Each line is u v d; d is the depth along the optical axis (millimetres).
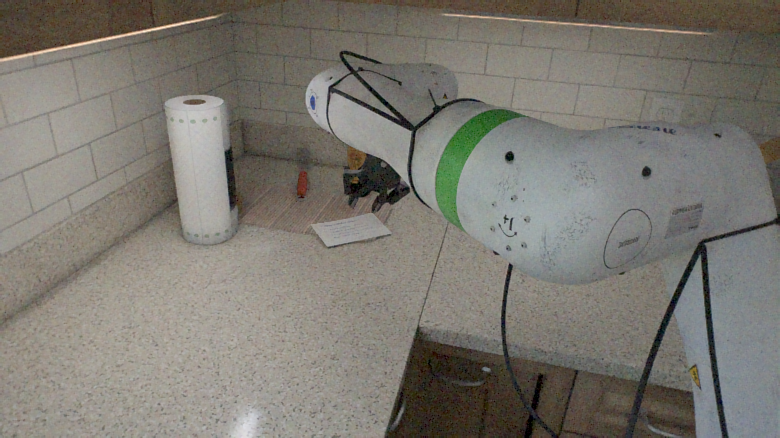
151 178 1144
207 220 1053
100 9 530
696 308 498
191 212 1044
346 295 946
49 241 901
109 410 694
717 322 485
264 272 999
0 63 780
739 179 462
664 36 1176
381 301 934
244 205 1236
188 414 694
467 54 1291
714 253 478
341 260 1049
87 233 984
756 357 474
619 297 979
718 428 500
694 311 500
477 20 1253
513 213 406
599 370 837
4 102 796
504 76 1293
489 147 444
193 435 665
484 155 444
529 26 1232
